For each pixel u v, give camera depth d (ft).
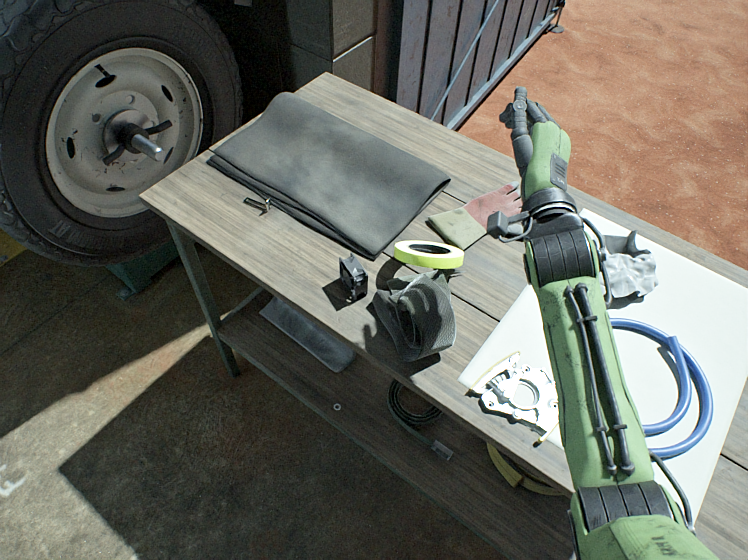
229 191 3.515
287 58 4.861
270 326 4.820
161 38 3.904
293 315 4.827
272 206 3.440
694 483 2.425
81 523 4.675
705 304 3.050
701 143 8.247
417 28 5.423
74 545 4.564
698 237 7.013
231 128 4.980
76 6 3.288
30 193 3.676
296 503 4.837
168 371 5.608
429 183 3.427
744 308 3.040
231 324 4.822
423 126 3.990
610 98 8.915
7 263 6.428
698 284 3.138
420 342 2.631
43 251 4.020
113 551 4.547
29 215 3.763
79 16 3.331
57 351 5.714
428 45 5.789
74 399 5.386
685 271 3.197
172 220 3.369
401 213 3.364
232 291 6.259
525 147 2.053
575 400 1.693
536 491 3.967
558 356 1.772
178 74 4.302
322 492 4.902
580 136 8.254
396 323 2.843
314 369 4.569
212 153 3.744
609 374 1.682
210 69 4.408
